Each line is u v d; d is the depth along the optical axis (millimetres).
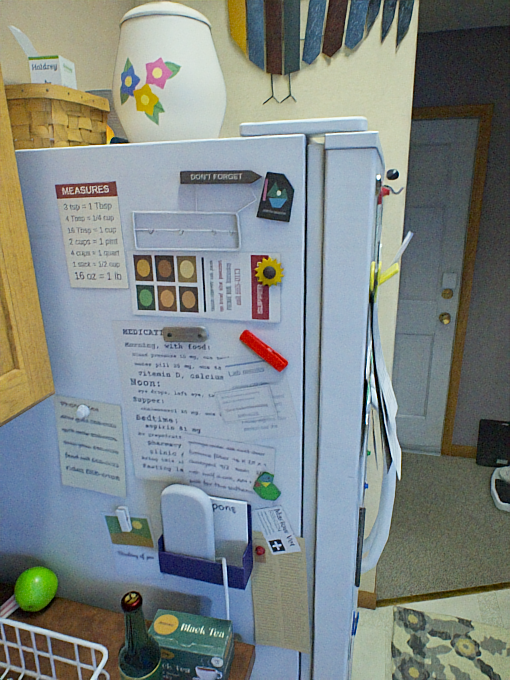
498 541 2274
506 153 2417
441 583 2041
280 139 560
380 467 1716
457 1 1951
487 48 2297
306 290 619
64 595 944
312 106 1398
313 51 1340
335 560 734
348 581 740
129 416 751
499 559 2164
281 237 596
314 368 649
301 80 1384
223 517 752
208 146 585
